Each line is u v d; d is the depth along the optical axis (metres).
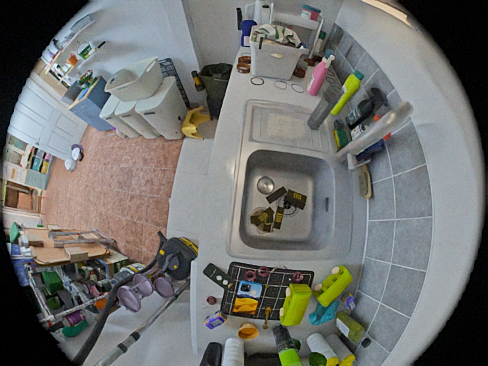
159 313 0.434
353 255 0.407
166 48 0.776
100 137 1.579
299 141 0.497
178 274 0.933
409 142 0.227
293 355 0.196
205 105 1.455
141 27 0.458
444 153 0.099
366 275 0.354
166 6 0.295
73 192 1.394
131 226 1.311
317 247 0.442
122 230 1.299
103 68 0.709
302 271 0.402
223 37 0.693
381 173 0.372
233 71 0.575
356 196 0.451
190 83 1.179
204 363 0.217
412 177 0.226
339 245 0.416
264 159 0.561
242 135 0.493
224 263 0.414
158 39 0.650
